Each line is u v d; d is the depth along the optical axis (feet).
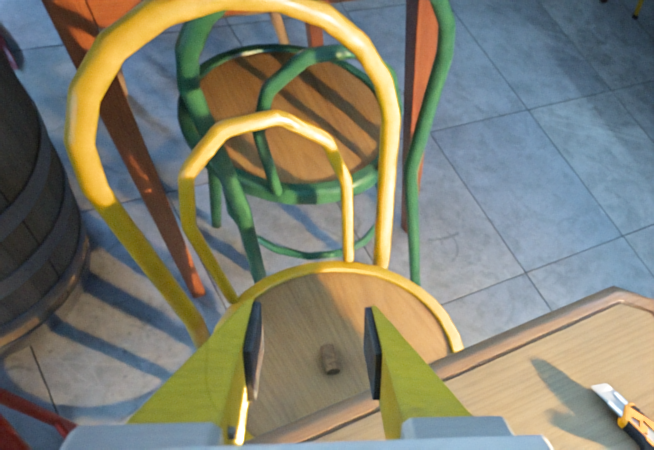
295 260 4.697
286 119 2.213
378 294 3.013
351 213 2.786
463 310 4.912
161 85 5.092
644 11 7.626
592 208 5.827
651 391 1.992
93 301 4.131
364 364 2.816
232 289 2.717
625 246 5.720
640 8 7.379
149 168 3.200
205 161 2.151
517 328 1.971
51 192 3.408
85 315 4.075
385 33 6.135
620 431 1.893
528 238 5.438
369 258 4.889
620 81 6.843
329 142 2.405
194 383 0.353
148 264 2.310
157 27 1.719
